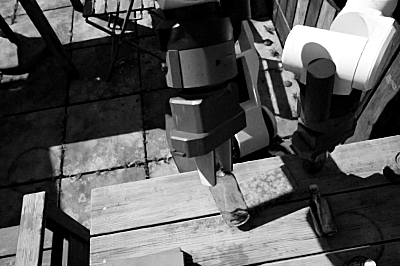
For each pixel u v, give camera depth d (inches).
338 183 27.11
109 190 28.67
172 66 13.98
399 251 24.03
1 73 82.17
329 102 16.99
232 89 15.95
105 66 80.25
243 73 38.26
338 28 19.34
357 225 25.25
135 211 27.46
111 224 27.07
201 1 13.20
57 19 91.30
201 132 14.75
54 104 75.45
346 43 16.03
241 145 39.11
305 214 26.04
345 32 19.25
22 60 80.88
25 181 65.77
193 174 28.72
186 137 14.67
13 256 40.16
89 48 84.10
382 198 26.14
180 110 14.94
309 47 16.77
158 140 67.89
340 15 18.82
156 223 26.80
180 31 13.23
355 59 15.70
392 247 24.21
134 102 73.60
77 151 68.27
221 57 13.84
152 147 67.16
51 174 65.99
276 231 25.57
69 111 73.92
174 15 13.55
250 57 36.08
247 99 39.94
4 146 70.66
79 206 61.94
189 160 57.33
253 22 83.49
